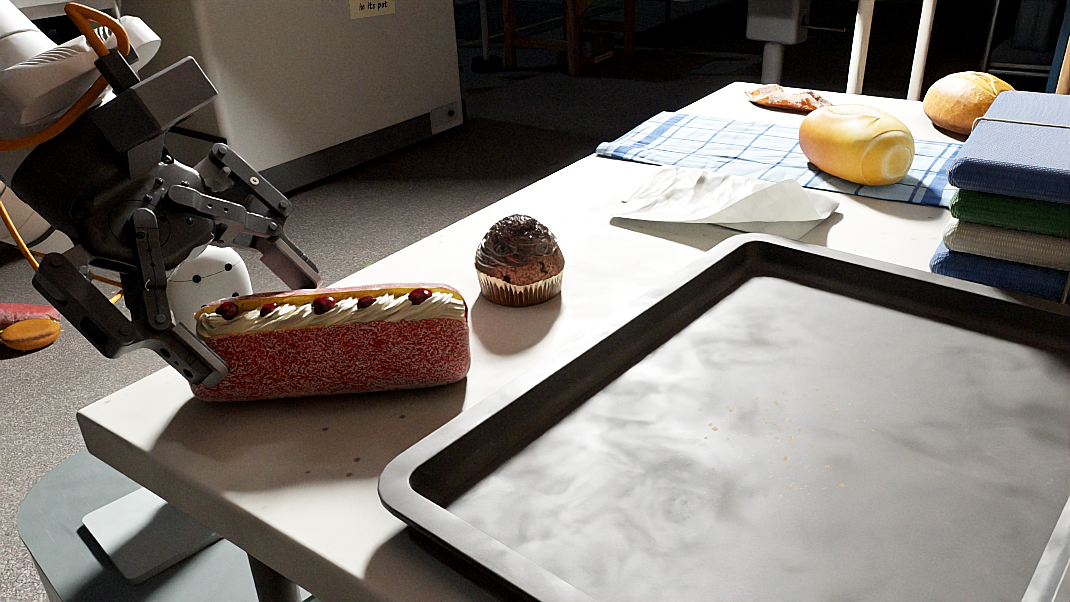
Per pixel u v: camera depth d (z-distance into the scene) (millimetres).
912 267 640
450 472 435
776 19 2172
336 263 2427
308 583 414
